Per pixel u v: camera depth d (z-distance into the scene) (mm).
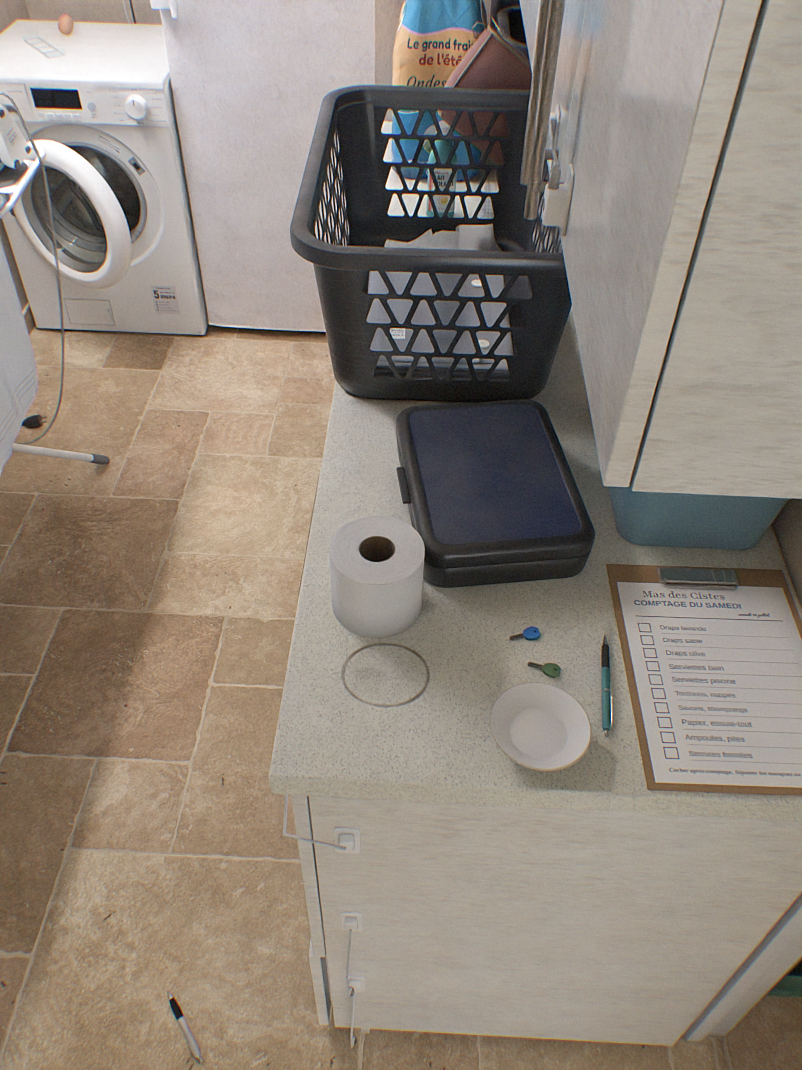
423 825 977
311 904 1153
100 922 1671
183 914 1685
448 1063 1516
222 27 2397
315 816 974
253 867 1752
